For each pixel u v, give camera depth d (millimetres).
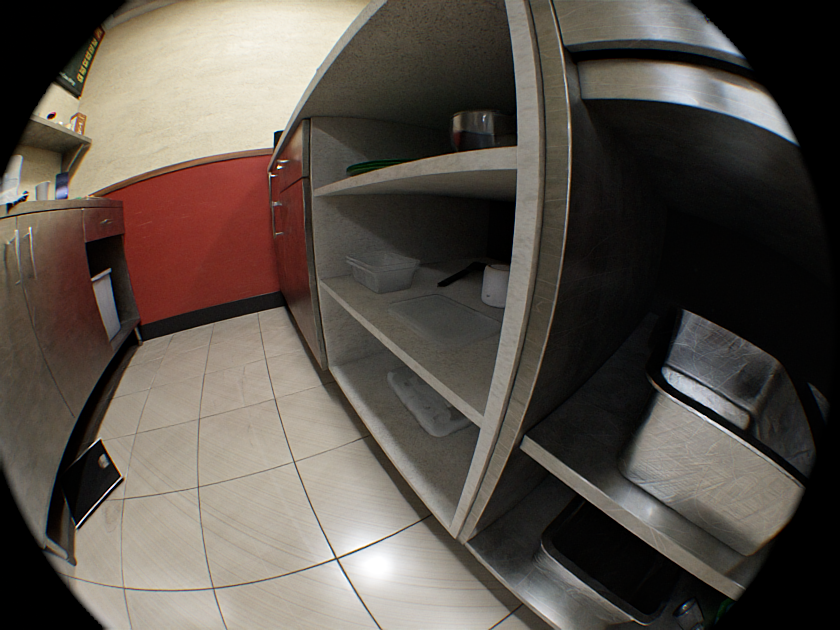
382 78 344
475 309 510
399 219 761
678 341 281
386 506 532
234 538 389
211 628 159
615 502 140
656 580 139
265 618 234
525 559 293
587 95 105
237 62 831
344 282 670
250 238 1399
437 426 560
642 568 193
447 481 462
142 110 633
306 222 635
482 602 305
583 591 183
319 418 795
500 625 248
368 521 493
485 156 178
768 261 177
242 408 799
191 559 296
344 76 323
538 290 174
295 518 477
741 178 73
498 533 348
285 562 369
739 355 179
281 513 482
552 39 86
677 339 282
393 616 287
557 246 152
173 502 414
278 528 444
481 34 189
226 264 1371
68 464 291
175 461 536
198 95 818
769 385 117
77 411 369
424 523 491
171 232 1098
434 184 357
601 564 239
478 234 945
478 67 285
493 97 401
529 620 244
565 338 196
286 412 807
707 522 71
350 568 382
